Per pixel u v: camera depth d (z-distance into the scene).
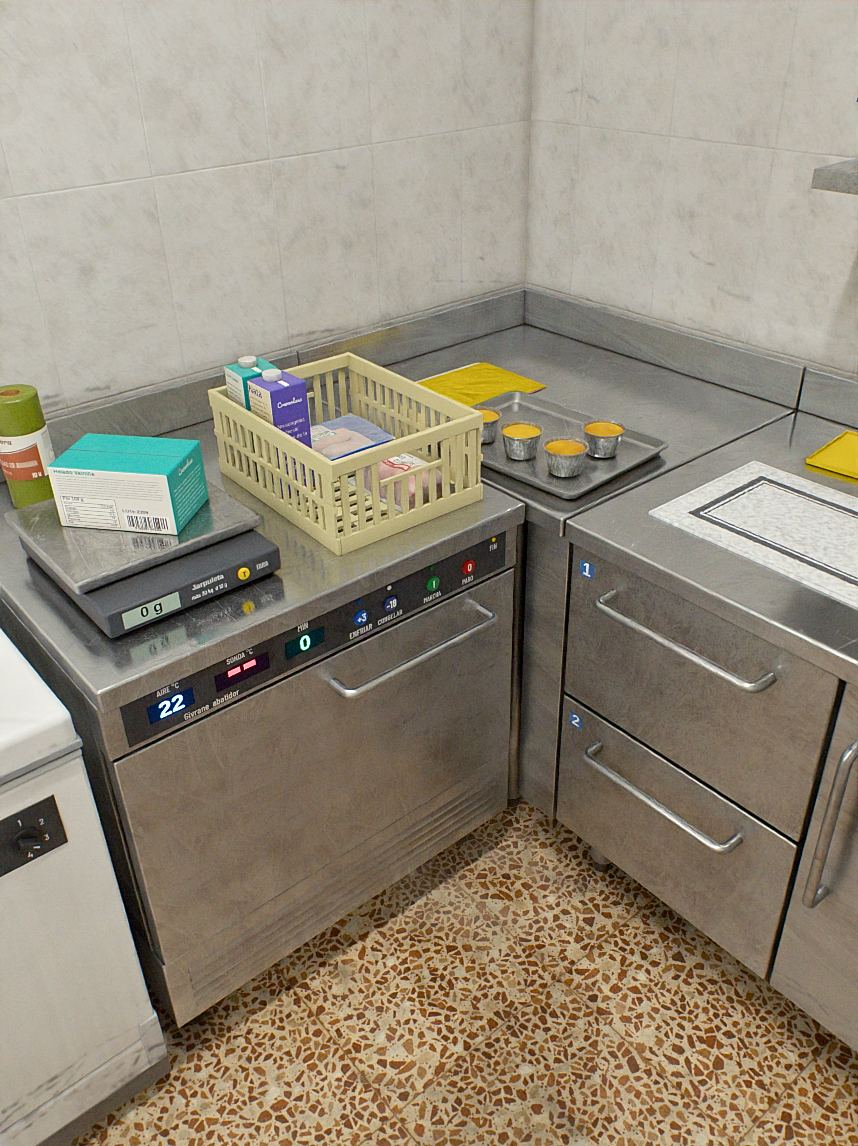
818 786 1.457
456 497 1.647
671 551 1.525
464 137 2.191
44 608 1.431
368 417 2.008
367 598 1.542
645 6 1.965
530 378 2.172
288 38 1.841
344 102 1.967
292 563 1.522
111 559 1.401
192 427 1.985
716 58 1.889
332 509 1.498
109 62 1.658
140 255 1.822
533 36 2.203
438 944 1.945
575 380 2.155
